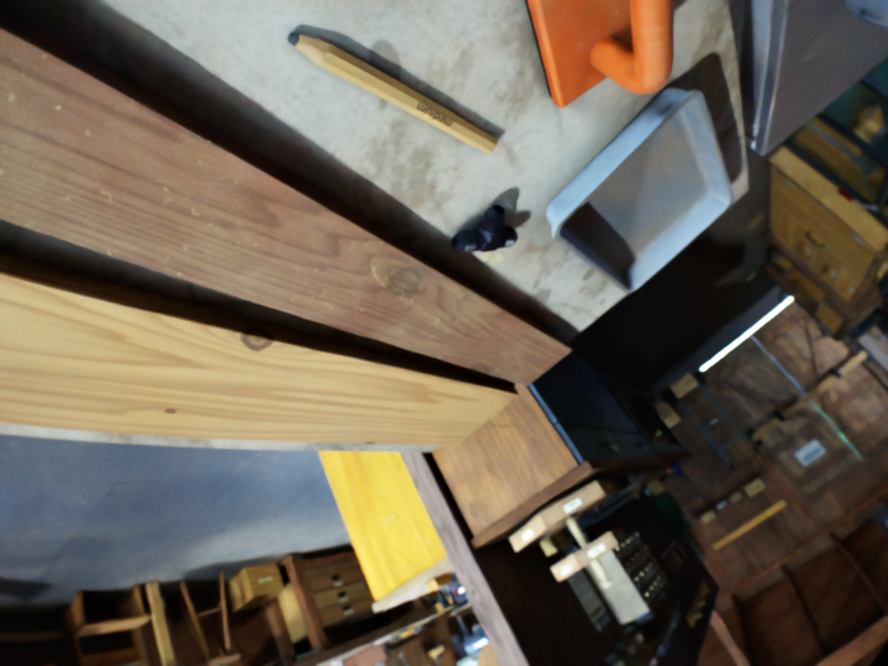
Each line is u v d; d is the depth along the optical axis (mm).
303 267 329
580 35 288
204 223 268
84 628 2493
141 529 2385
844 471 4824
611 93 363
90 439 385
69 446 1653
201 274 293
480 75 300
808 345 5336
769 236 3269
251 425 449
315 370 429
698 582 3586
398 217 361
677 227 575
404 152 319
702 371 5907
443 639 5190
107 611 3015
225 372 374
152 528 2432
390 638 4397
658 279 3016
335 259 337
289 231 300
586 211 468
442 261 426
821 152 2337
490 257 455
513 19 279
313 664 3241
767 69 456
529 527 1666
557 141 378
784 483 5097
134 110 205
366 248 343
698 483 5629
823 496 4833
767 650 3960
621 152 392
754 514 5197
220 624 3334
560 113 356
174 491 2244
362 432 573
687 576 3476
